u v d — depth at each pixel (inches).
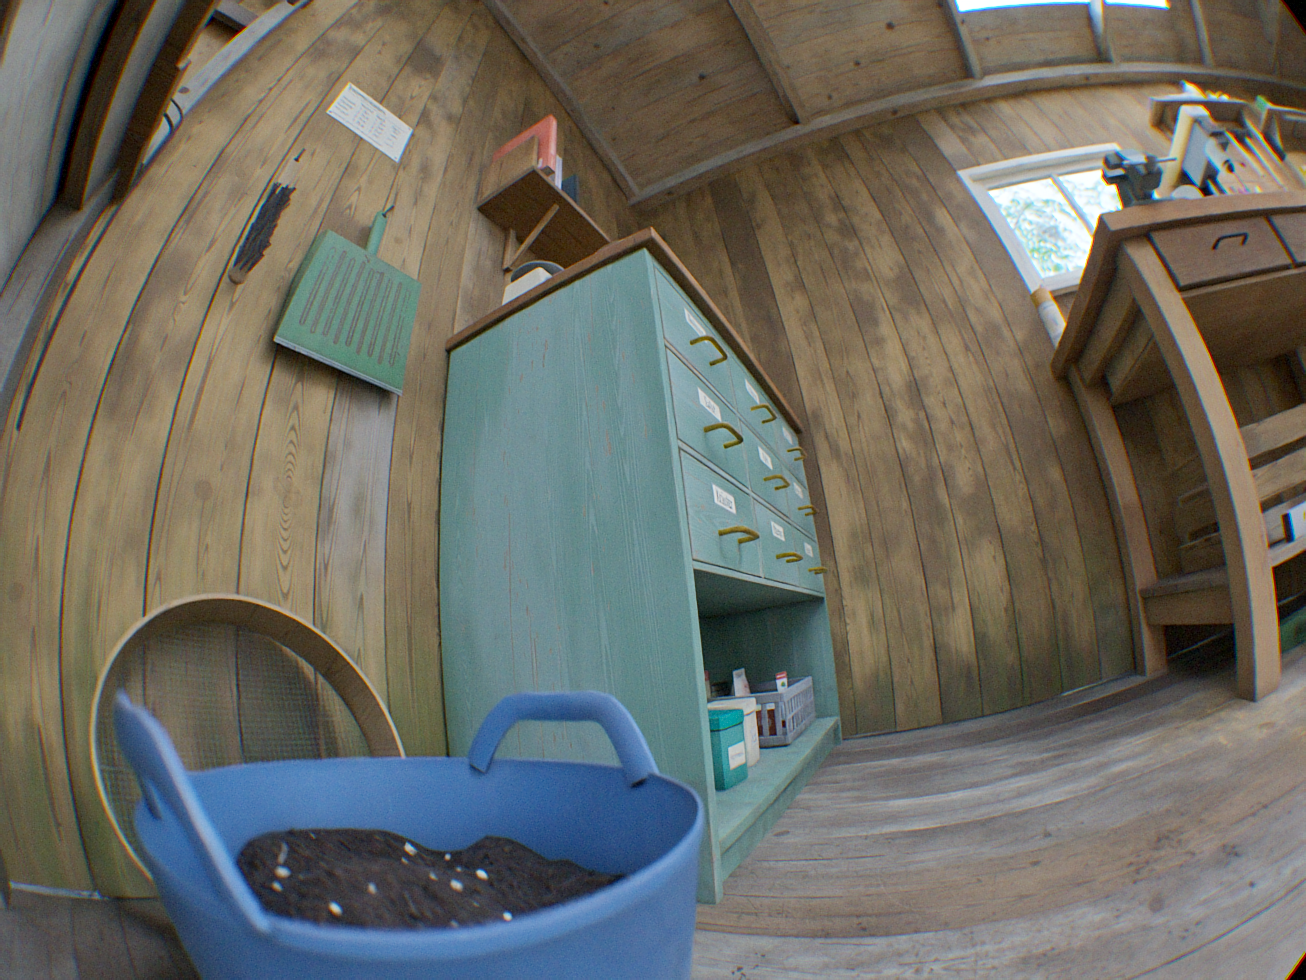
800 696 42.26
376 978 3.16
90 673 10.91
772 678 50.95
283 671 19.97
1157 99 27.98
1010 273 46.73
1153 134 33.12
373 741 20.46
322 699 21.42
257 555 20.35
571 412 27.52
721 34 55.21
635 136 71.55
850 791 29.91
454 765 14.18
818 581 48.60
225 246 19.95
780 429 48.43
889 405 52.65
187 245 17.63
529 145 40.42
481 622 27.61
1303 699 6.95
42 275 8.59
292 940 2.98
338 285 25.35
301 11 22.59
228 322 20.28
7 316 7.14
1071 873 10.15
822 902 15.55
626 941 4.96
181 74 9.46
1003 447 44.83
